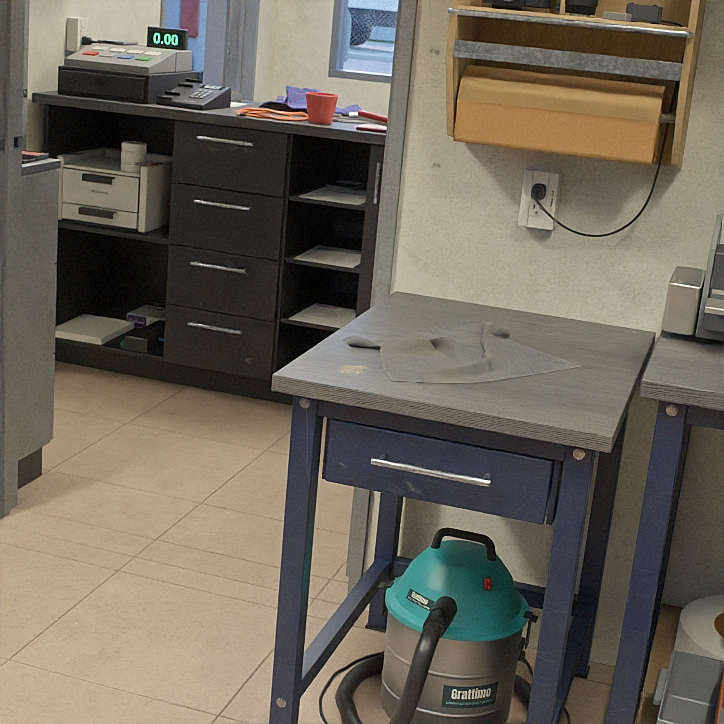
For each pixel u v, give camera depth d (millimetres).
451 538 2972
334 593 3159
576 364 2395
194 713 2585
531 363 2369
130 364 4701
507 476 2113
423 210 2802
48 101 4449
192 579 3163
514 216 2743
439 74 2718
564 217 2710
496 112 2525
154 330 4733
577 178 2682
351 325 2526
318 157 4537
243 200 4342
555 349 2487
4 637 2805
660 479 2032
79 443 3994
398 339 2396
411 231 2822
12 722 2492
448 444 2131
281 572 2288
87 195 4587
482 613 2484
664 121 2492
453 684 2499
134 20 5103
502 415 2060
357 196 4421
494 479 2121
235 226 4375
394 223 2817
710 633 2524
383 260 2846
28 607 2947
